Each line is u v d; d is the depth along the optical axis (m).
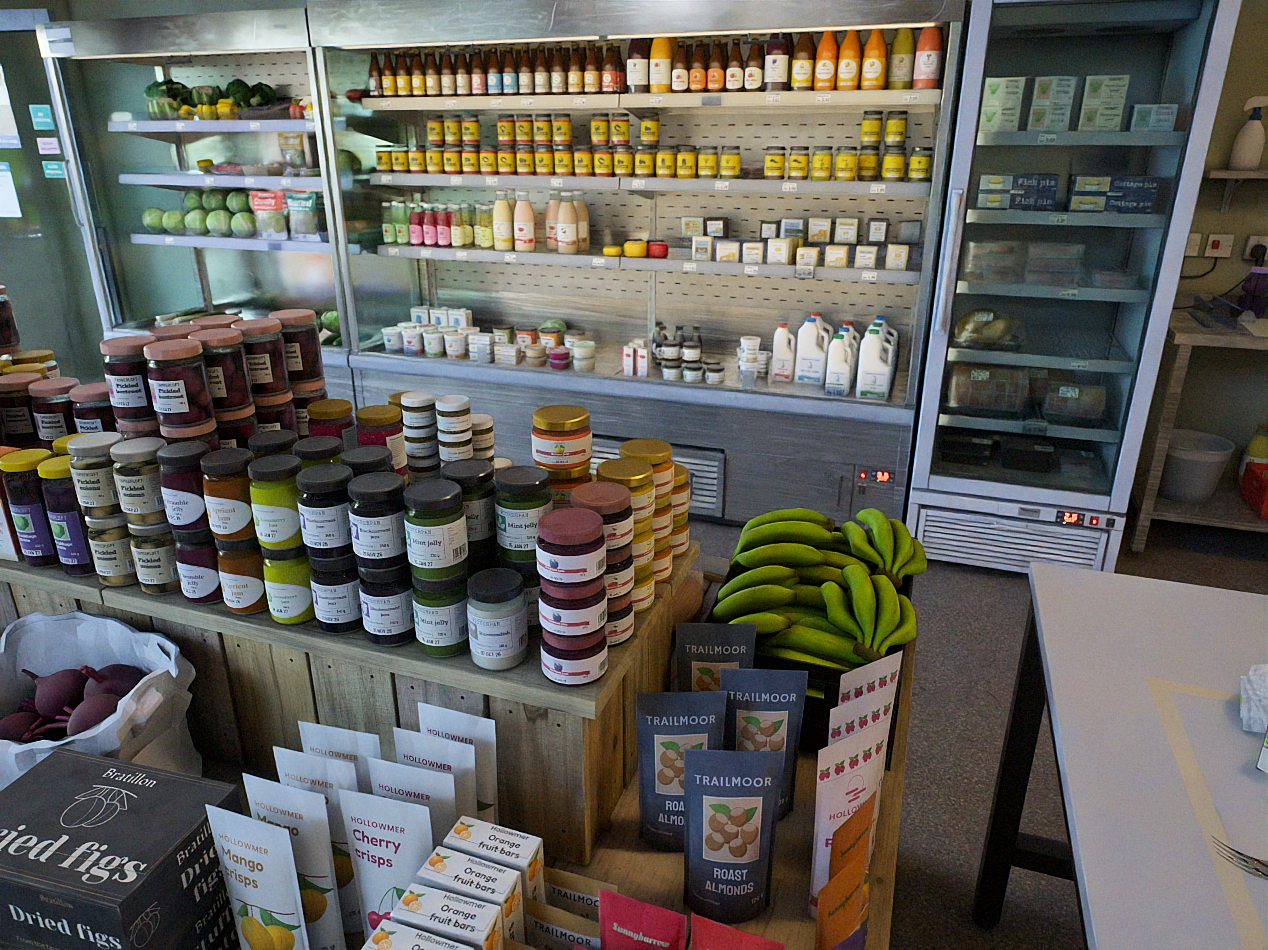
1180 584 1.443
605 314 4.072
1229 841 0.917
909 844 1.958
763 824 0.997
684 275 3.876
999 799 1.638
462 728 1.029
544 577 0.947
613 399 3.504
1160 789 0.990
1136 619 1.338
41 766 0.992
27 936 0.872
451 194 4.133
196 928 0.927
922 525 3.139
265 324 1.299
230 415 1.251
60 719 1.134
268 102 4.202
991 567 3.106
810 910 1.040
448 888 0.852
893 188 3.077
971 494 3.076
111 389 1.186
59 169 4.231
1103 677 1.195
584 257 3.569
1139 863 0.889
